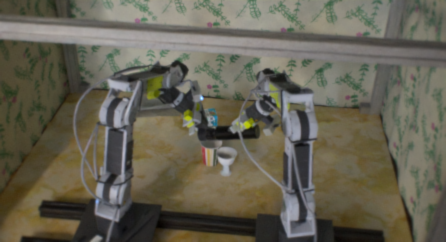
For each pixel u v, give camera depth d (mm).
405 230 1618
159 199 1712
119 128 1360
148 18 2082
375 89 2090
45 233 1579
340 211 1682
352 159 1908
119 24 1082
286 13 2001
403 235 1600
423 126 1578
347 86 2146
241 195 1736
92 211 1596
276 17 2020
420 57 1033
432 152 1504
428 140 1537
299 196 1400
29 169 1826
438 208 1263
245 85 2199
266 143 1980
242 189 1761
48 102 2050
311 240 1491
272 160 1894
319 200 1723
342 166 1873
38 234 1575
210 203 1701
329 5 1965
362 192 1760
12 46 1730
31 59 1878
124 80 1439
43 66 1985
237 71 2160
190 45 1063
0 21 1082
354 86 2147
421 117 1595
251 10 2011
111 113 1357
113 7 2068
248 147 1957
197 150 1935
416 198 1625
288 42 1036
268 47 1056
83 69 2236
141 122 2080
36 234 1575
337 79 2132
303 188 1410
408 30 1825
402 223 1642
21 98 1827
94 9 2084
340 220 1648
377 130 2066
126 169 1435
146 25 1079
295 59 2108
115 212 1430
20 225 1604
